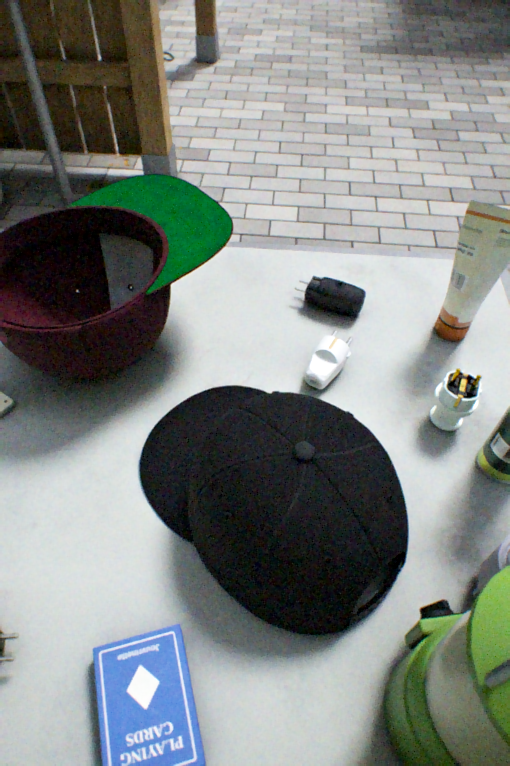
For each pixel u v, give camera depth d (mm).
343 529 374
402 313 641
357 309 619
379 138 2354
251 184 2113
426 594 433
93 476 500
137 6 1622
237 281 678
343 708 382
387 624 418
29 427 535
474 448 521
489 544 460
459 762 286
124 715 363
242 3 3524
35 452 517
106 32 1775
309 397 438
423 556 453
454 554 454
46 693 387
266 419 409
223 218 550
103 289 635
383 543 390
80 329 461
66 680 393
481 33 3192
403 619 421
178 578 440
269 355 598
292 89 2676
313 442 393
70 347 472
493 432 480
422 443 525
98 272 629
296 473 378
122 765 345
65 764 360
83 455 515
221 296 660
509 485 496
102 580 439
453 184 2119
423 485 495
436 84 2725
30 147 2129
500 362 592
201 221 552
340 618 394
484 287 550
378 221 1957
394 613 423
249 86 2695
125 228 584
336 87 2695
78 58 1847
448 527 469
